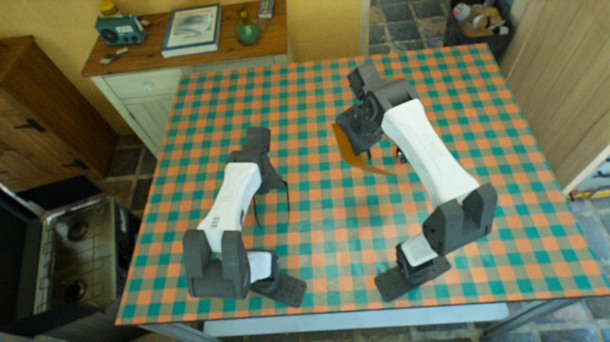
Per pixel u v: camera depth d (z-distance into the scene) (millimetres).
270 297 899
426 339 1548
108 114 2254
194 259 550
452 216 500
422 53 1381
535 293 853
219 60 1463
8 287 1290
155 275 974
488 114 1177
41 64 1814
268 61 1505
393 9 2947
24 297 1333
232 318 902
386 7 2973
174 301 928
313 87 1334
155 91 1612
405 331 1572
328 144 1173
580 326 1518
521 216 966
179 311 912
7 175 2139
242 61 1499
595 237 1722
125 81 1554
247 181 661
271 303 901
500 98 1212
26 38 1737
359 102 1266
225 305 909
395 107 584
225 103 1332
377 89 604
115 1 1638
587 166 1465
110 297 1333
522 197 997
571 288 851
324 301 891
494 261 905
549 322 1536
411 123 569
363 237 977
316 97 1302
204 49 1472
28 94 1715
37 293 1350
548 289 855
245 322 1441
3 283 1271
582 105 1473
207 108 1326
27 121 1746
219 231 560
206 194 1108
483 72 1290
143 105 1682
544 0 1632
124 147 2370
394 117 576
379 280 896
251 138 783
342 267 935
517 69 1932
